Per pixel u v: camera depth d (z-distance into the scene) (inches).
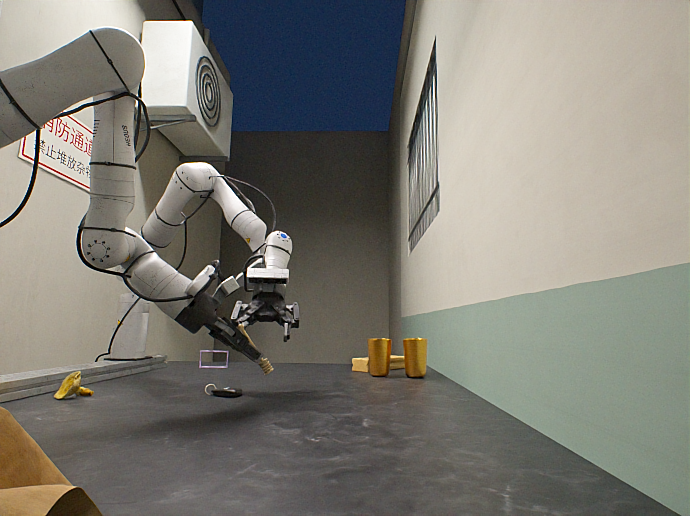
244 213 44.64
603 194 21.76
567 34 25.74
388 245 198.69
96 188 27.83
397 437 23.71
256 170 207.05
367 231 200.14
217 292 31.62
